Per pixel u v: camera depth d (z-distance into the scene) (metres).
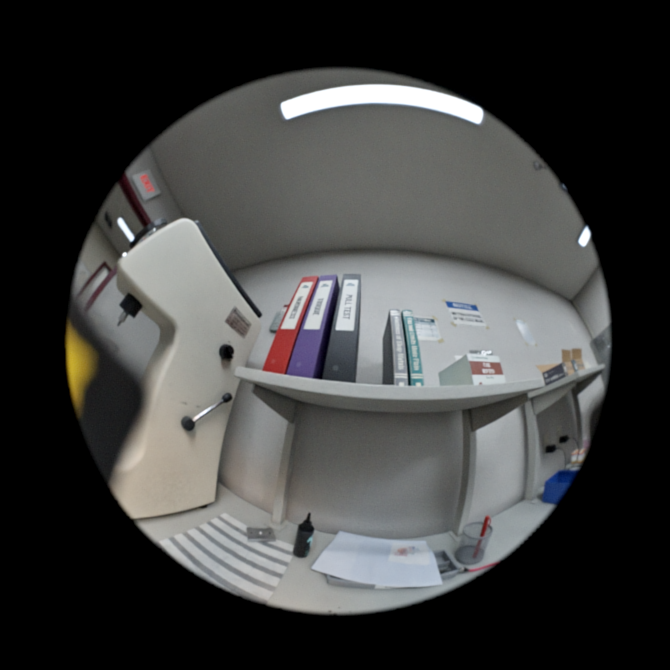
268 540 0.131
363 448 0.385
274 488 0.325
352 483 0.326
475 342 0.504
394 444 0.376
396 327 0.340
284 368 0.239
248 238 1.017
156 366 0.175
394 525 0.216
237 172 0.483
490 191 0.348
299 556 0.103
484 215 0.518
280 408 0.331
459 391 0.161
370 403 0.225
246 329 0.429
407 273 0.816
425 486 0.276
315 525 0.244
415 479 0.298
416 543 0.132
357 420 0.438
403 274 0.813
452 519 0.172
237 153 0.350
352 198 0.721
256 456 0.392
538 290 0.602
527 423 0.229
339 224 0.909
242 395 0.533
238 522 0.156
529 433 0.202
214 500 0.183
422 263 0.871
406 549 0.116
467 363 0.231
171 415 0.167
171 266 0.161
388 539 0.173
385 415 0.432
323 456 0.385
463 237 0.741
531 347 0.402
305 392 0.205
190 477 0.154
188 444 0.187
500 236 0.573
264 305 0.835
